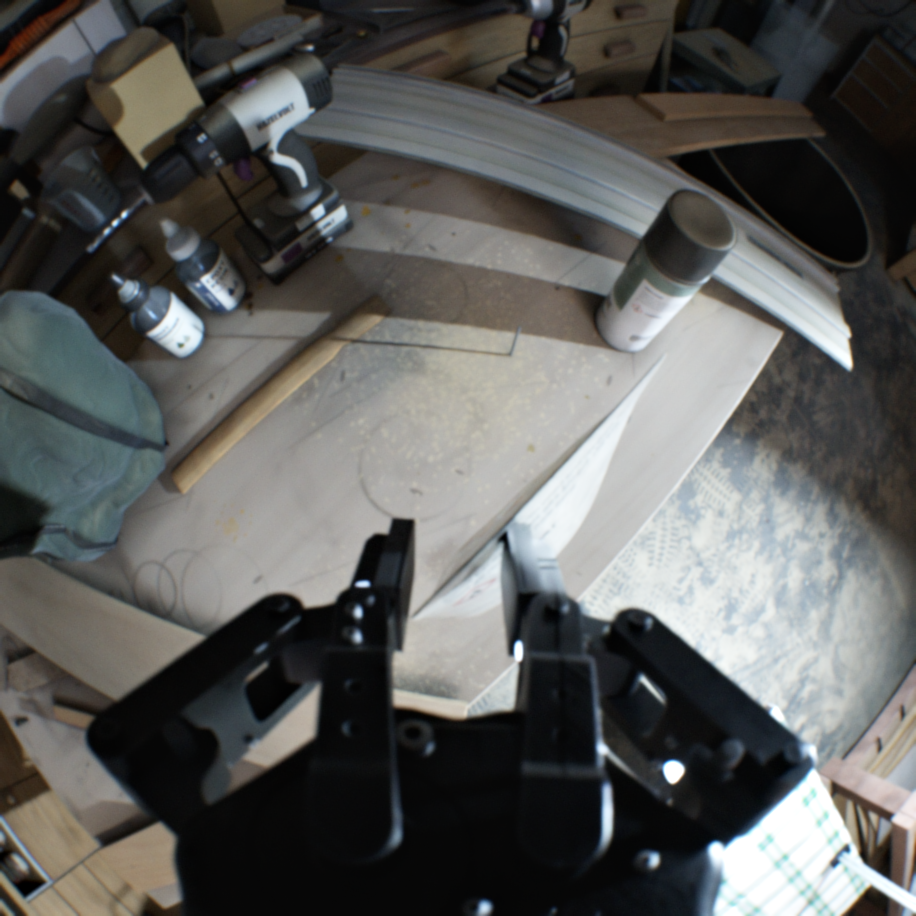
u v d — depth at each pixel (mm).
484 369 459
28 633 382
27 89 265
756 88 1144
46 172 433
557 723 63
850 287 1431
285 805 51
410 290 473
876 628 1196
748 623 1218
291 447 446
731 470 1295
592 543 433
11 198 325
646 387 458
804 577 1238
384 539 133
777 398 1335
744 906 422
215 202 595
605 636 95
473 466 444
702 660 80
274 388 452
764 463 1299
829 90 1792
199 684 69
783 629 1211
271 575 426
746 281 448
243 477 441
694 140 523
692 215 271
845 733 1127
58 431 261
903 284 1461
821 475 1294
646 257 323
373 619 93
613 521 436
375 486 440
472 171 408
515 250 482
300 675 94
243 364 460
